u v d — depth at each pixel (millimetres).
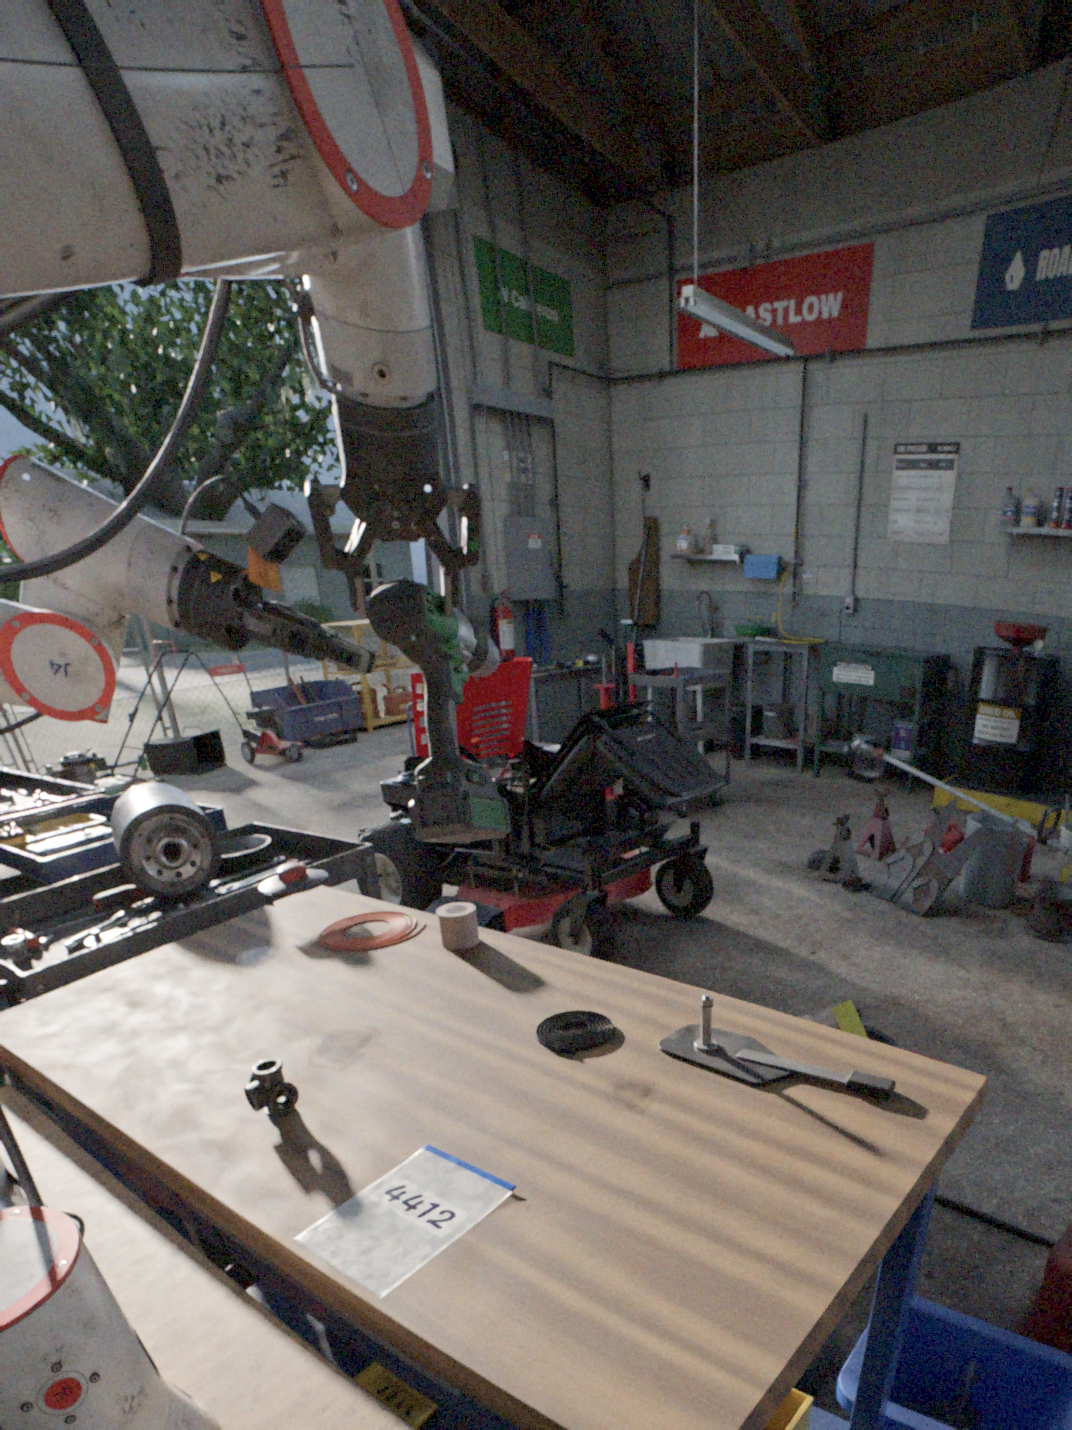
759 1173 772
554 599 6004
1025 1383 1467
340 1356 1401
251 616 647
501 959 1139
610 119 4422
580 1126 825
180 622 672
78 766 5246
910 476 4975
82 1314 423
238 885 1526
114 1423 451
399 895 3417
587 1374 585
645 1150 796
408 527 609
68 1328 413
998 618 5187
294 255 397
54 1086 884
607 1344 608
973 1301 1824
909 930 3530
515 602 5708
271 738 6290
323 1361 637
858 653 5258
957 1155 2252
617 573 6407
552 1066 914
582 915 2943
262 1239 699
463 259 4386
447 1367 604
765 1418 591
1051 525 4630
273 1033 970
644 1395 572
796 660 6069
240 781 6057
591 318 5272
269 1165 764
